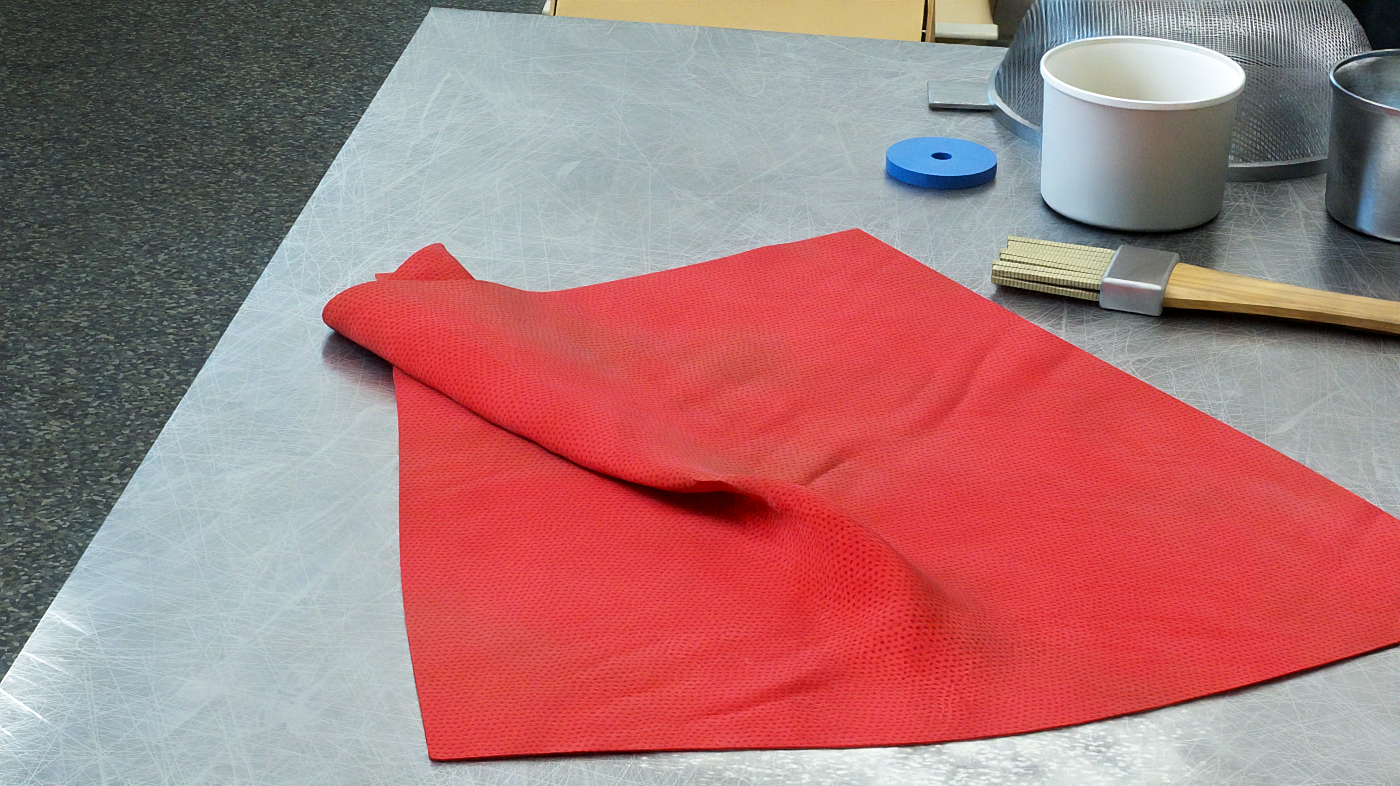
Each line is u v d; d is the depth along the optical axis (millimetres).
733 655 1064
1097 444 1217
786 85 1565
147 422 3297
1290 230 1419
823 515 1104
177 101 4135
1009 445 1214
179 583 1099
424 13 4478
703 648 1068
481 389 1215
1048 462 1202
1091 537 1149
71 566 3018
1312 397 1264
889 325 1309
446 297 1285
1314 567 1134
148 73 4225
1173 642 1082
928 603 1078
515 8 4511
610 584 1106
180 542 1126
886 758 1013
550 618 1083
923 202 1435
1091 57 1451
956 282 1351
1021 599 1106
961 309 1326
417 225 1391
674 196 1431
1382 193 1401
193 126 4057
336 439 1202
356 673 1049
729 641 1073
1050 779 1005
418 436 1204
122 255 3682
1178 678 1061
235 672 1047
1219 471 1200
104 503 3134
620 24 1638
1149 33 1630
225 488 1164
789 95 1553
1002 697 1046
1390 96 1457
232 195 3855
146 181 3886
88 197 3834
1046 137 1422
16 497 3139
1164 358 1293
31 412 3309
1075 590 1113
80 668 1046
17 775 988
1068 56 1443
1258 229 1419
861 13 2895
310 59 4294
